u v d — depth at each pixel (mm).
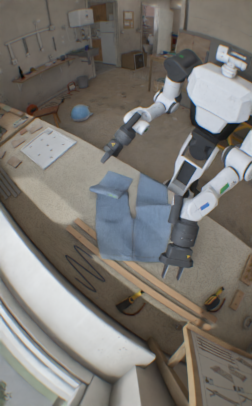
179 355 277
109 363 273
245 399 80
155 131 2173
